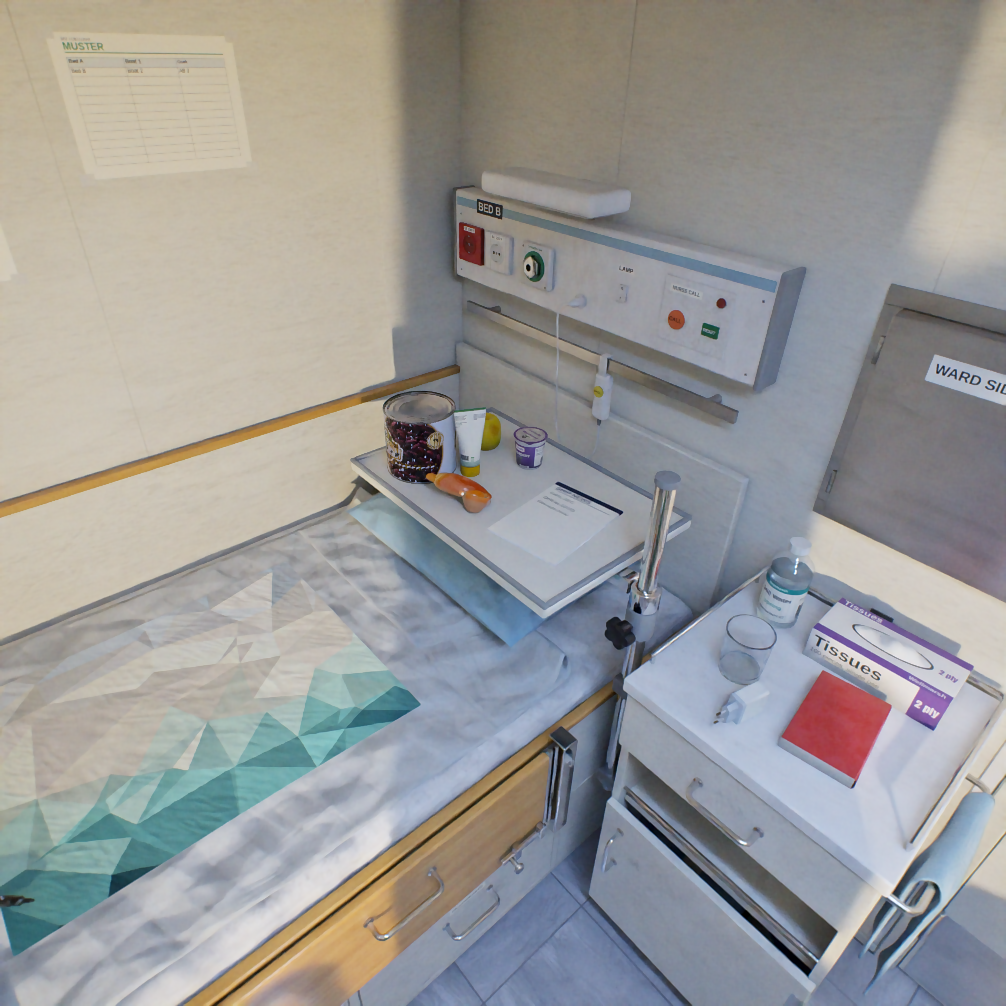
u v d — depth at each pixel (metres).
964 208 0.927
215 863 1.024
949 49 0.878
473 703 1.281
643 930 1.416
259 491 1.650
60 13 1.053
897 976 1.516
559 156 1.413
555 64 1.338
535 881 1.550
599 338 1.512
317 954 0.984
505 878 1.417
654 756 1.164
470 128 1.577
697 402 1.315
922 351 0.993
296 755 1.180
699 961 1.295
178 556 1.582
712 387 1.336
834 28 0.965
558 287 1.467
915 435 1.043
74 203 1.171
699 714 1.082
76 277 1.221
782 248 1.133
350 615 1.468
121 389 1.357
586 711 1.313
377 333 1.700
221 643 1.389
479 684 1.319
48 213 1.154
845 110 0.992
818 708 1.072
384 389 1.757
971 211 0.922
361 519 1.634
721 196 1.180
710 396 1.347
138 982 0.894
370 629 1.435
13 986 0.886
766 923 1.161
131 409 1.386
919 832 0.901
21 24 1.030
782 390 1.226
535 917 1.595
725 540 1.409
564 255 1.421
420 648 1.392
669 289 1.254
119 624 1.425
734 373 1.219
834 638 1.140
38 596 1.408
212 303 1.400
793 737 1.025
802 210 1.087
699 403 1.312
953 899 1.346
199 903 0.976
